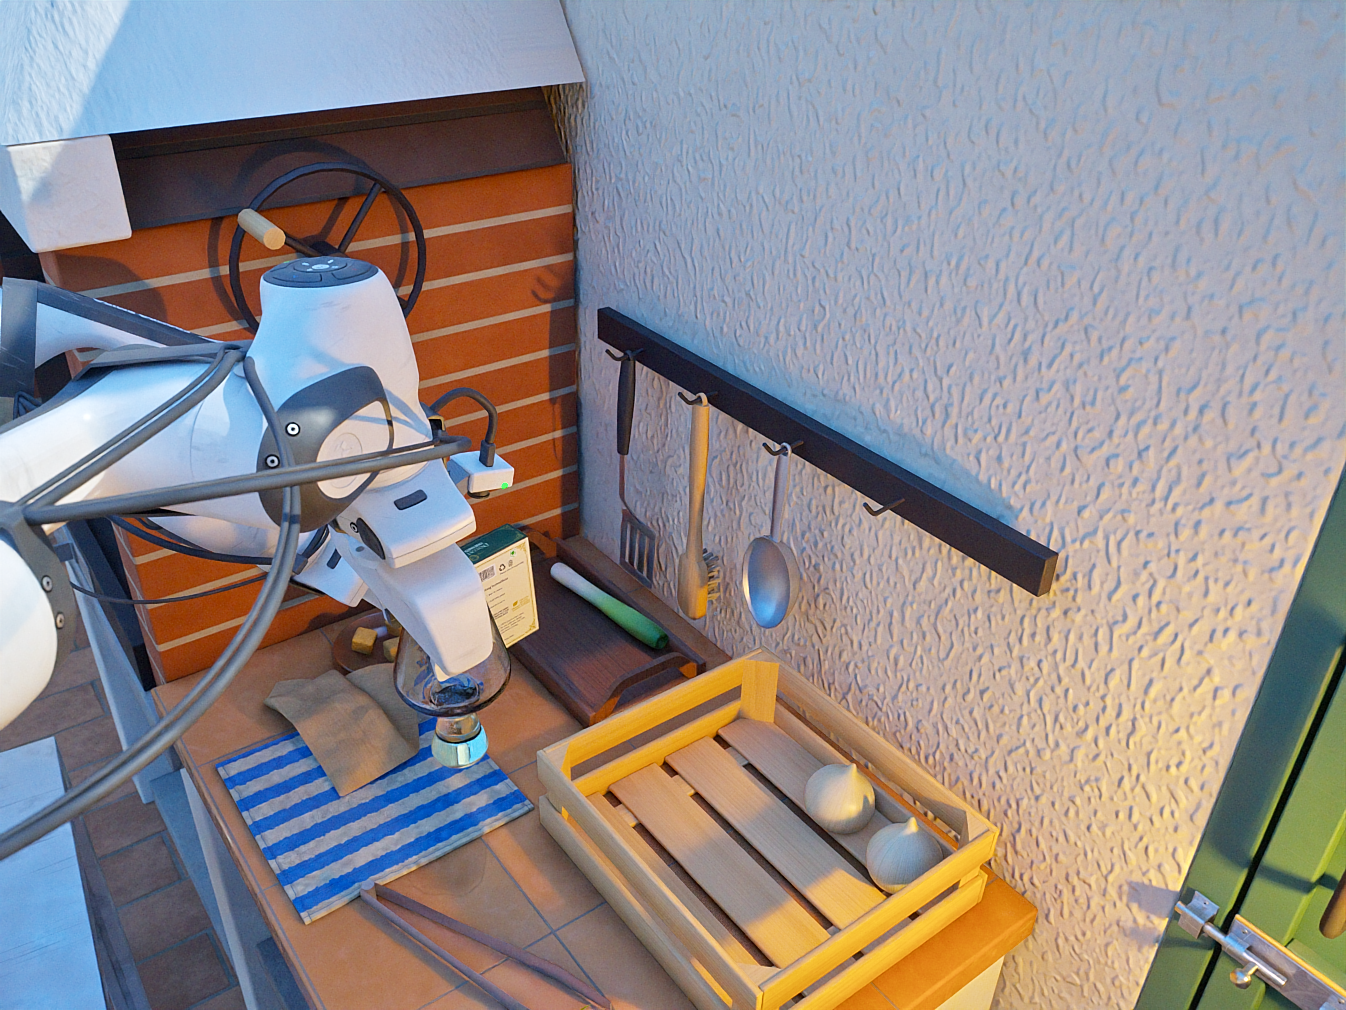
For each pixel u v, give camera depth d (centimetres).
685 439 136.9
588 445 157.1
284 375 63.4
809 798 113.8
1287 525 78.5
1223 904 92.5
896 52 93.8
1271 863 87.8
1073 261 86.1
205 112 107.0
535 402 149.5
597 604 145.0
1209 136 74.9
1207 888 93.3
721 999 95.3
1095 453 89.7
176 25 106.5
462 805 117.7
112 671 214.9
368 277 67.8
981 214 91.7
